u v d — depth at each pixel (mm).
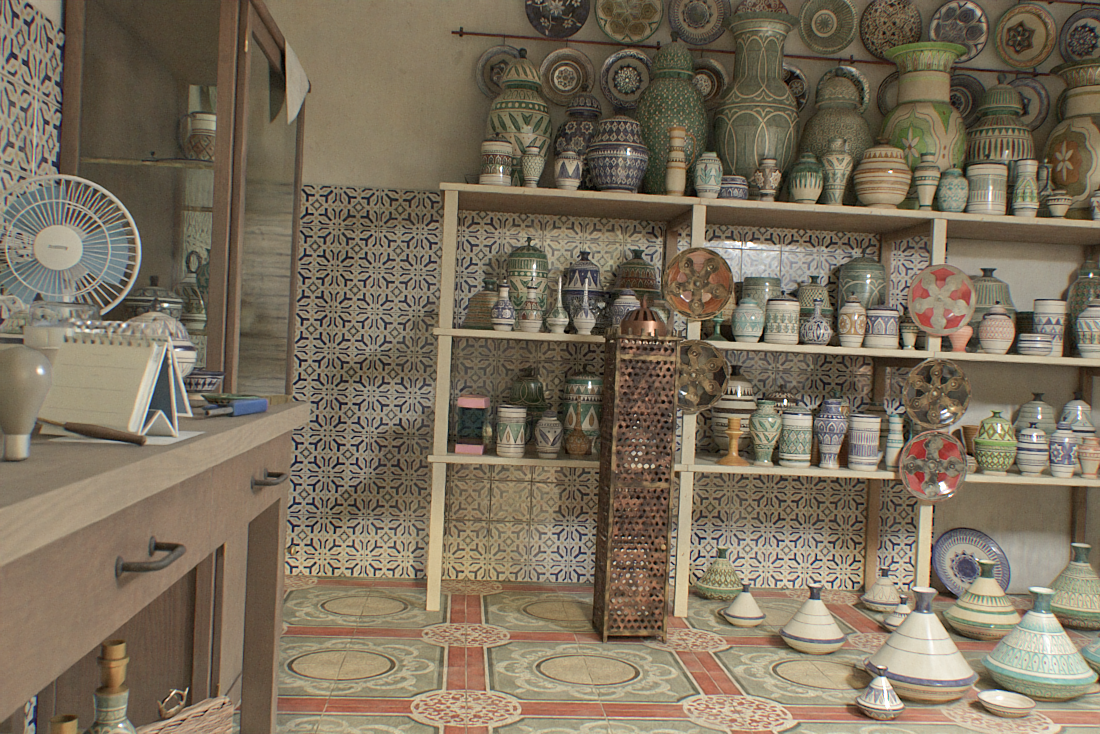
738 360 4625
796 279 4643
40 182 2239
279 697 2938
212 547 1433
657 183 4238
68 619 908
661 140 4189
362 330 4487
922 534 4138
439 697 2999
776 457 4272
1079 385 4754
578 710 2943
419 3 4498
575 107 4266
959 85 4631
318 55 4465
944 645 3164
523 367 4547
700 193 4068
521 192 3985
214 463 1338
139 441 1153
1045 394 4754
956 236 4640
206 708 1951
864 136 4274
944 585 4726
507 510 4548
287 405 2002
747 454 4616
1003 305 4470
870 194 4119
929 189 4144
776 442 4460
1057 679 3164
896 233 4518
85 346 1248
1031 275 4742
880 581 4306
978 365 4726
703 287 4029
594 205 4188
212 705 1966
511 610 4041
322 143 4471
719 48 4609
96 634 981
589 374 4410
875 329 4130
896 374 4686
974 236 4612
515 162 4186
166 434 1266
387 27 4487
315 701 2918
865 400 4676
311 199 4462
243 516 1631
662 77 4260
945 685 3080
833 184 4153
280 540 2081
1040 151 4738
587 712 2930
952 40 4675
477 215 4521
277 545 2071
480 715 2866
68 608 906
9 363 956
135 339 1257
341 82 4474
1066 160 4334
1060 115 4668
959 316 4110
